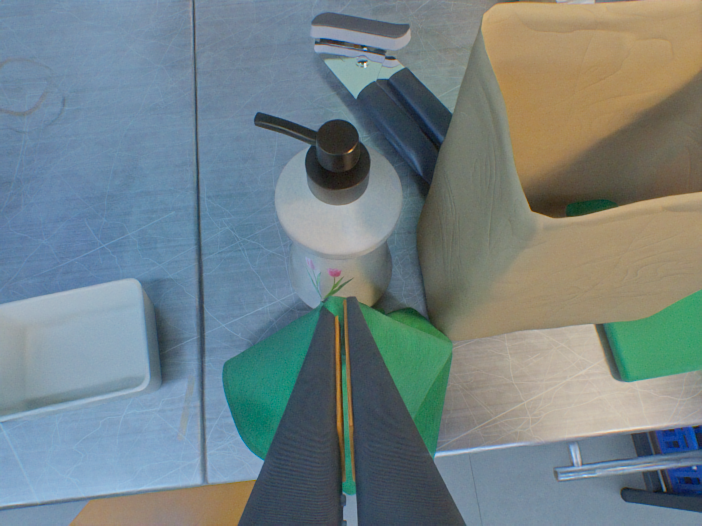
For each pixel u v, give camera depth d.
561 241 0.205
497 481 1.166
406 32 0.439
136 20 0.480
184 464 0.352
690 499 0.925
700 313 0.374
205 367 0.374
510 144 0.193
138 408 0.365
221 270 0.399
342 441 0.146
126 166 0.429
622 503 1.151
